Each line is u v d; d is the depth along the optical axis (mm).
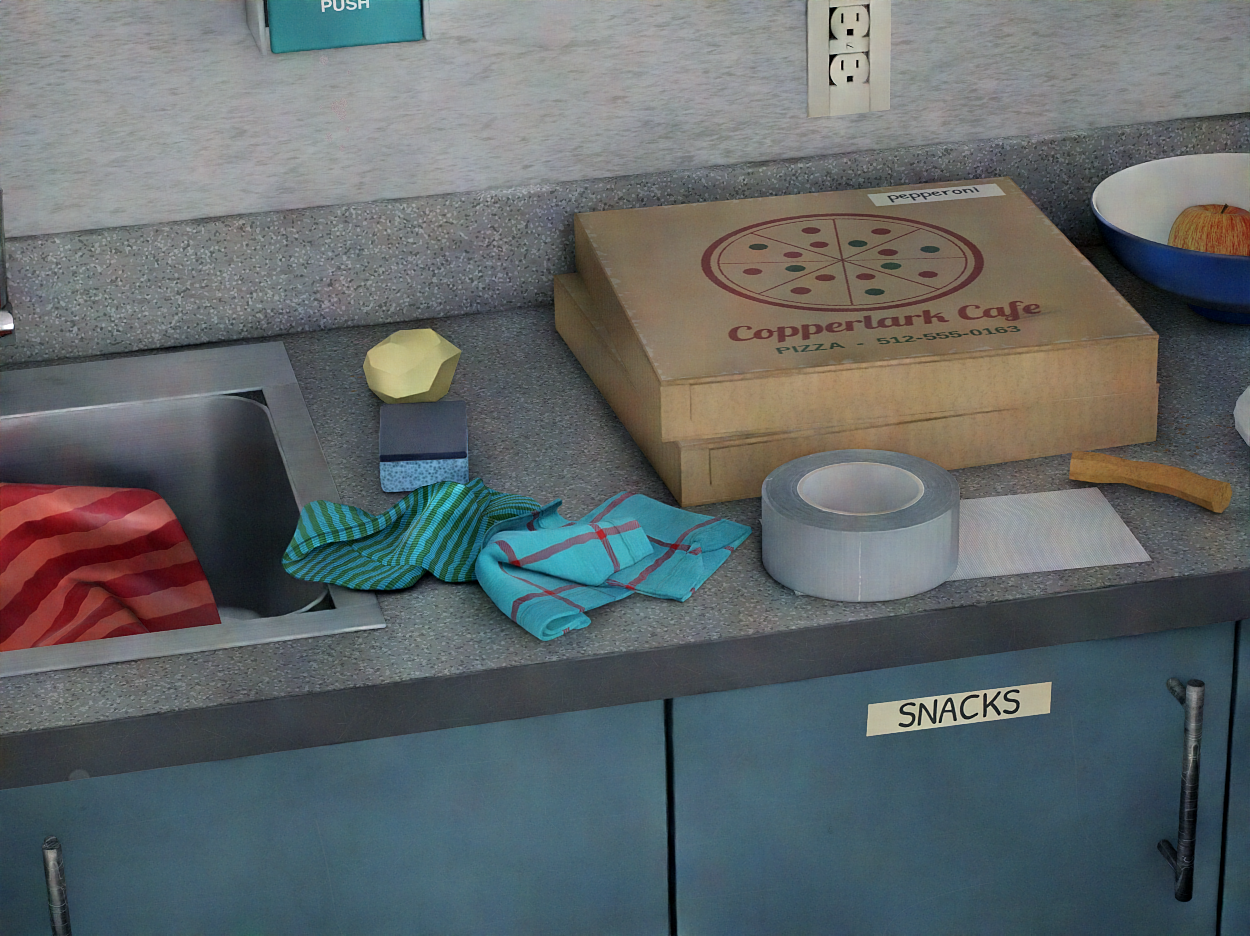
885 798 2035
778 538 1956
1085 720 2048
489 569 1931
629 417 2194
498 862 1984
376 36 2227
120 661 1893
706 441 2071
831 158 2452
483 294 2423
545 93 2391
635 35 2389
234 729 1846
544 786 1969
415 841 1963
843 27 2420
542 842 1986
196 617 2162
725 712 1979
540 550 1945
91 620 2066
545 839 1986
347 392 2287
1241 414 2145
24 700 1851
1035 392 2108
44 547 2119
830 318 2151
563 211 2411
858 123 2463
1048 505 2067
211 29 2308
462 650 1896
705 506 2082
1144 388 2122
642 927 2031
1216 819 2107
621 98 2407
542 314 2425
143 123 2325
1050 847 2083
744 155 2451
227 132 2343
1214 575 1968
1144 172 2461
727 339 2120
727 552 2008
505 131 2395
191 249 2351
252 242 2361
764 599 1950
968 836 2063
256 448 2282
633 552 1978
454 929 1997
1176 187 2475
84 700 1849
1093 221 2525
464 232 2398
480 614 1941
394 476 2109
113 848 1914
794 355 2089
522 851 1985
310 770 1924
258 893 1951
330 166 2373
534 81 2384
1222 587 1973
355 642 1910
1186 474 2060
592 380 2293
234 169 2356
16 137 2306
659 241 2308
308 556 2017
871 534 1921
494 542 1943
